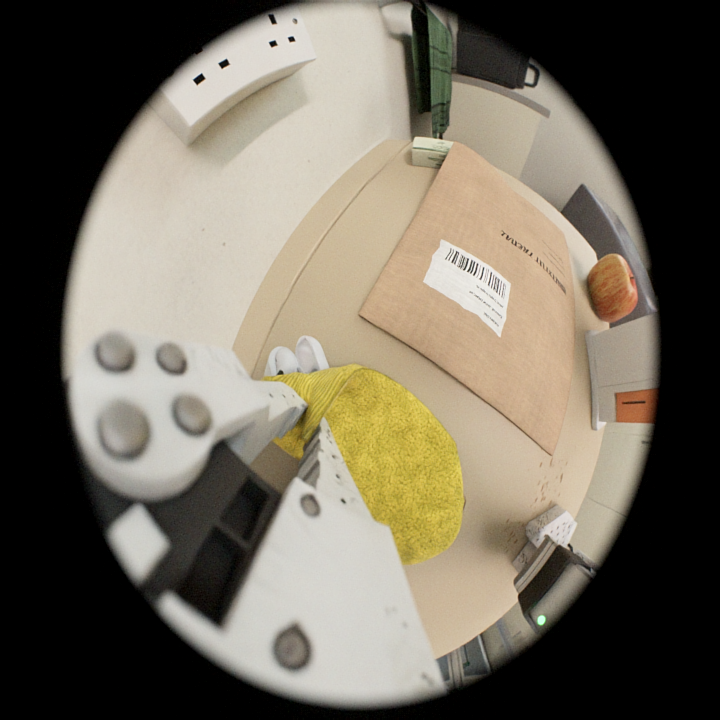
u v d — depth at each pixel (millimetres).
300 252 160
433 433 83
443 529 53
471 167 106
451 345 97
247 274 149
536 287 82
